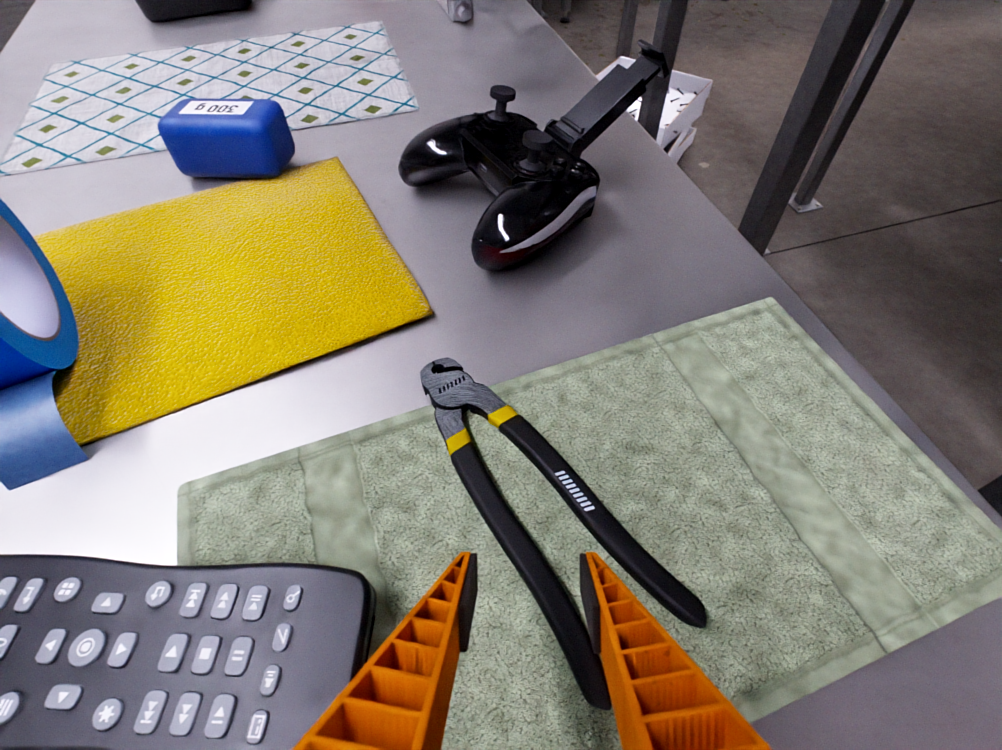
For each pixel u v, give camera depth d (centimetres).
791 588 22.6
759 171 199.1
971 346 145.6
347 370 30.7
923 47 263.0
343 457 26.8
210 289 34.6
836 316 153.3
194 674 18.6
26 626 19.8
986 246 170.9
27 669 18.9
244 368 30.6
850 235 175.9
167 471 26.9
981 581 22.6
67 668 18.9
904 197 187.7
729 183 194.6
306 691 18.1
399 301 33.3
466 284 35.0
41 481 26.7
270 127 39.9
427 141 38.7
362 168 43.7
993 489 53.2
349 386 30.0
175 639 19.2
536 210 33.1
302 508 25.1
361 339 31.6
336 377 30.4
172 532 25.0
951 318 152.1
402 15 64.0
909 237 174.3
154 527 25.1
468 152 37.8
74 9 67.0
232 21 63.7
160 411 29.0
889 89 236.9
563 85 52.1
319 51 57.7
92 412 28.9
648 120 123.8
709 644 21.3
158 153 45.6
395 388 29.9
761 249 114.0
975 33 272.2
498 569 23.3
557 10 300.8
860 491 25.2
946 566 23.0
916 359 143.2
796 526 24.2
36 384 27.0
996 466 123.5
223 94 51.9
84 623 19.8
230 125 38.9
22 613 20.1
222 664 18.7
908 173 196.7
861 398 28.5
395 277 34.5
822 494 25.1
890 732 19.8
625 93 37.5
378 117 48.8
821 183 193.7
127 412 28.9
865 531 24.0
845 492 25.2
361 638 19.1
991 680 20.7
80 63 56.9
